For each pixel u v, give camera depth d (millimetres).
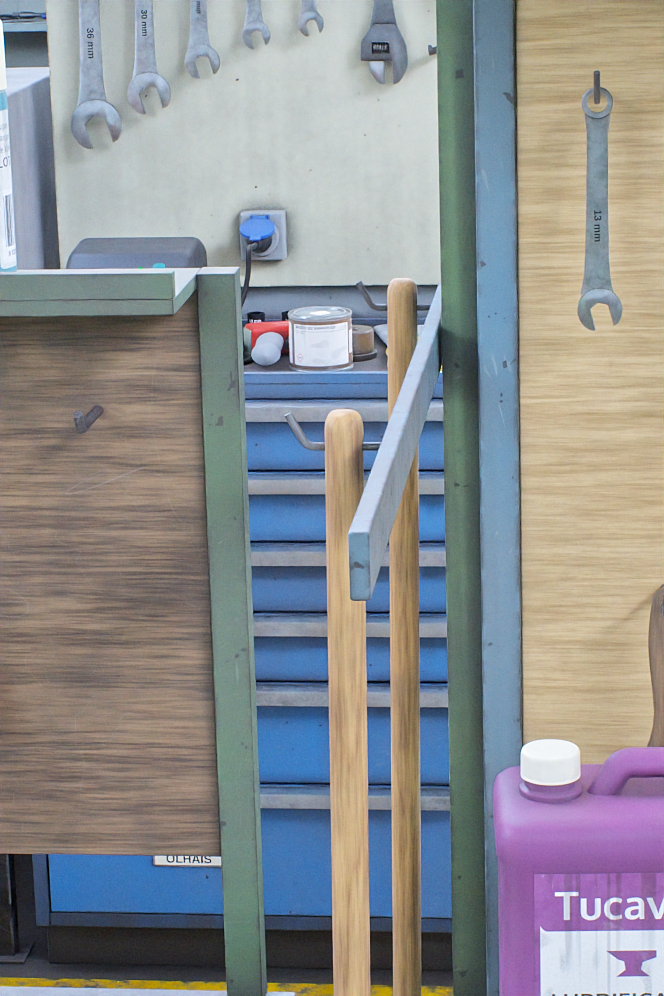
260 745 4099
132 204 4316
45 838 2149
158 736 2115
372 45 4182
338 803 1750
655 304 1932
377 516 1468
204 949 4232
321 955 4214
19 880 4607
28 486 2072
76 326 2034
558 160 1912
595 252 1881
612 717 2018
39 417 2056
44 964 4265
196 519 2064
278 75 4236
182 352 2030
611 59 1889
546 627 2005
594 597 1995
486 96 1897
